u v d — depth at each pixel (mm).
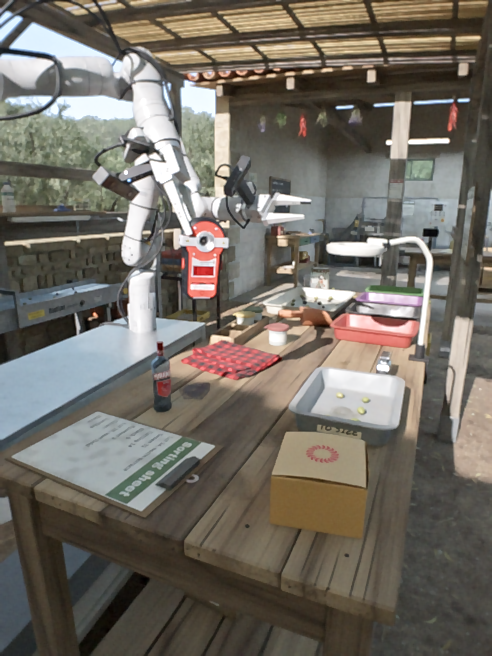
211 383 1114
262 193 7120
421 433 2617
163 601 1191
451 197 9895
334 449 650
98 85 809
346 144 10517
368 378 1047
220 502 660
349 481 574
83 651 1282
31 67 757
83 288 3200
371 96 5099
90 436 837
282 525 610
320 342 1467
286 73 4895
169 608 1170
